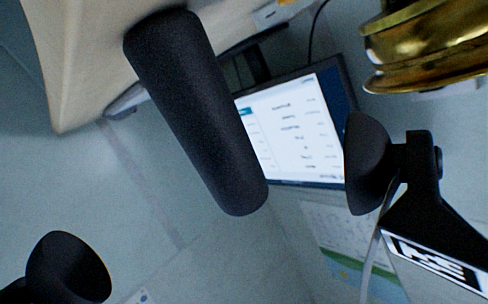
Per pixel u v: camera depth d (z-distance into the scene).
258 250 1.241
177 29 0.143
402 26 0.192
